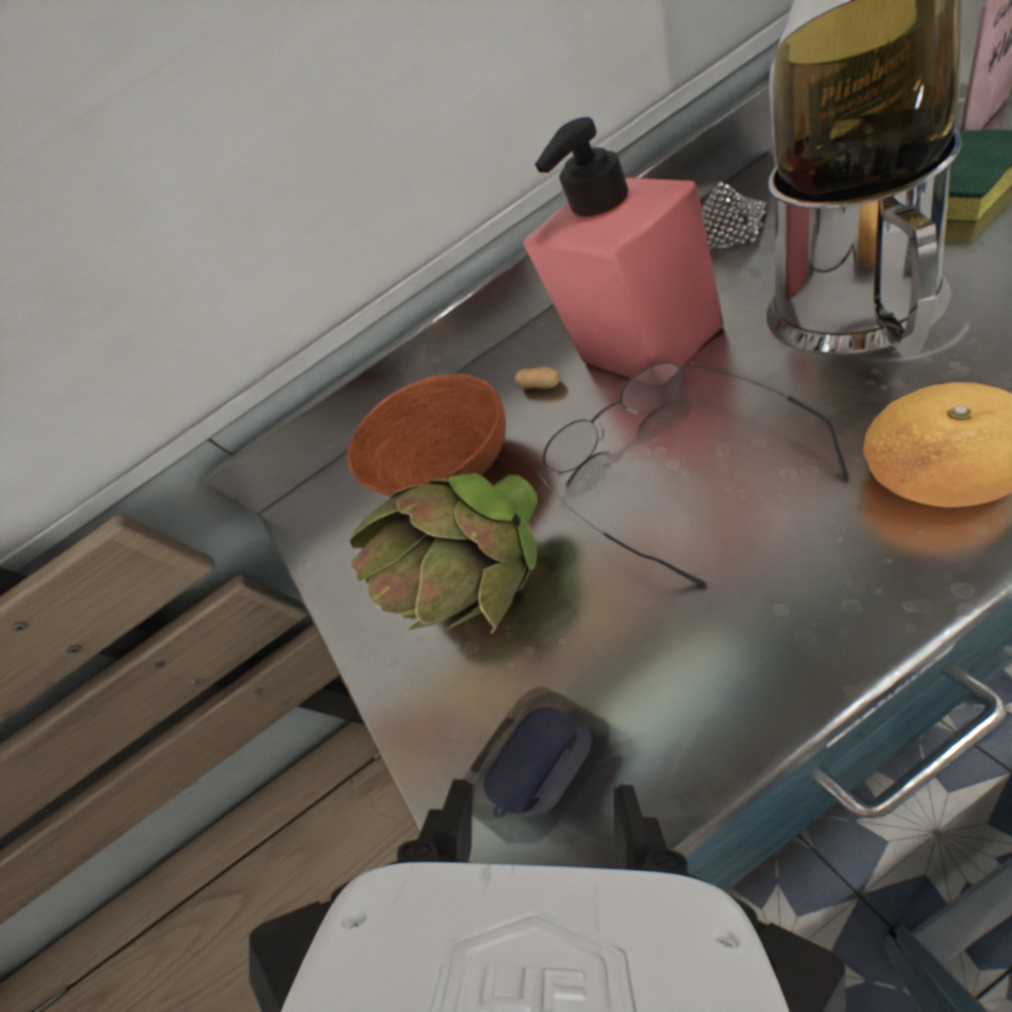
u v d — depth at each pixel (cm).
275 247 41.1
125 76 32.2
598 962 12.3
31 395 39.3
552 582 35.9
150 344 41.0
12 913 63.7
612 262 33.1
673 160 50.2
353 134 39.2
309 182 39.7
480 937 12.9
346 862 70.7
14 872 59.8
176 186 36.2
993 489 26.1
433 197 44.4
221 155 36.4
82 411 41.5
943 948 68.7
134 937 75.5
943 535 29.0
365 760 77.7
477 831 29.0
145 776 60.7
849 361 37.3
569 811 28.0
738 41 49.0
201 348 42.8
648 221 33.2
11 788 52.6
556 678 32.2
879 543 29.9
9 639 43.5
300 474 51.1
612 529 36.5
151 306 39.6
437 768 31.7
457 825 19.5
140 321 39.8
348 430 50.7
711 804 26.0
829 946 82.2
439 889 14.5
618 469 39.2
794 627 29.1
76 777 55.8
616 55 44.7
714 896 14.4
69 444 42.4
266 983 14.1
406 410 46.1
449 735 32.6
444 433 46.4
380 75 38.0
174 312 40.5
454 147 42.9
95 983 73.7
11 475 41.7
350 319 46.5
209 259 39.6
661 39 45.6
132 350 40.7
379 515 33.0
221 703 59.8
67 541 46.5
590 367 46.3
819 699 26.8
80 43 30.6
